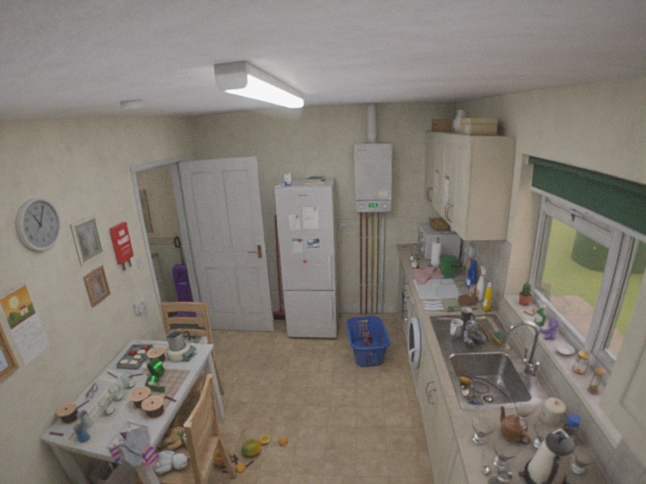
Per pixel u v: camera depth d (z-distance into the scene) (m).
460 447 1.399
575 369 1.518
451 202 2.689
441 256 3.134
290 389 3.107
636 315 0.756
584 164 1.407
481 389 1.948
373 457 2.351
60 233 1.955
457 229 2.541
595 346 1.529
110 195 2.440
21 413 1.561
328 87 1.816
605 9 0.444
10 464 1.436
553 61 0.927
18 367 1.564
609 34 0.570
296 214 3.374
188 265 3.922
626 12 0.444
